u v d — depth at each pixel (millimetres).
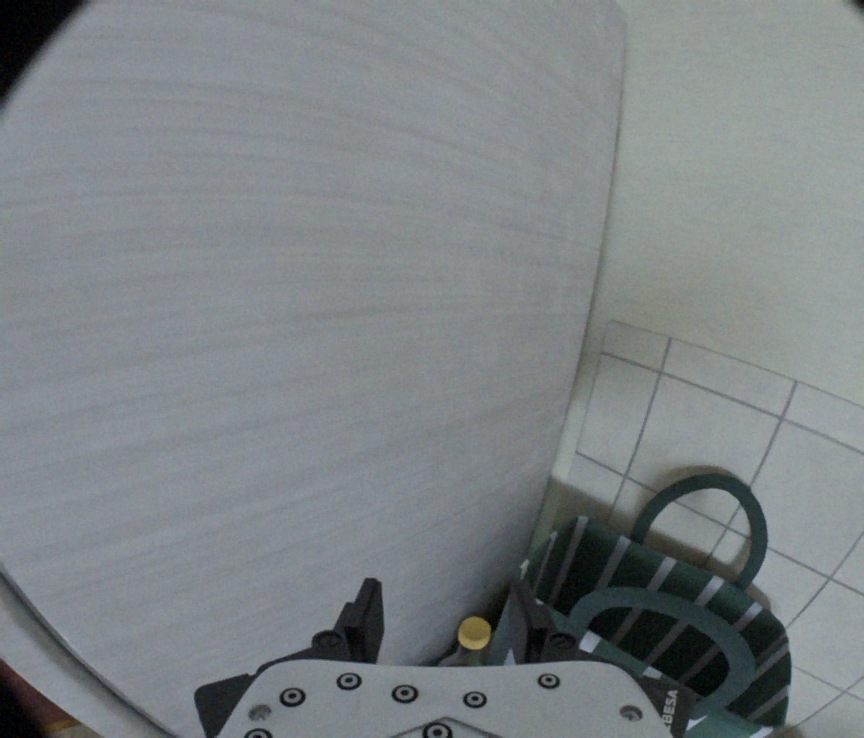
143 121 88
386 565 309
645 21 284
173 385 141
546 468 482
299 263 168
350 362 213
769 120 240
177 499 156
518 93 219
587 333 471
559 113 256
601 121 301
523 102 226
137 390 128
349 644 103
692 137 307
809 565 282
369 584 135
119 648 136
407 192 196
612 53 273
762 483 324
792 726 269
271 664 83
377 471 261
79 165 76
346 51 132
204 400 155
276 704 54
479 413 326
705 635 352
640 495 444
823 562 269
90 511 118
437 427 292
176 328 134
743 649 164
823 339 262
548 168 273
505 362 327
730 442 348
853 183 200
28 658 84
